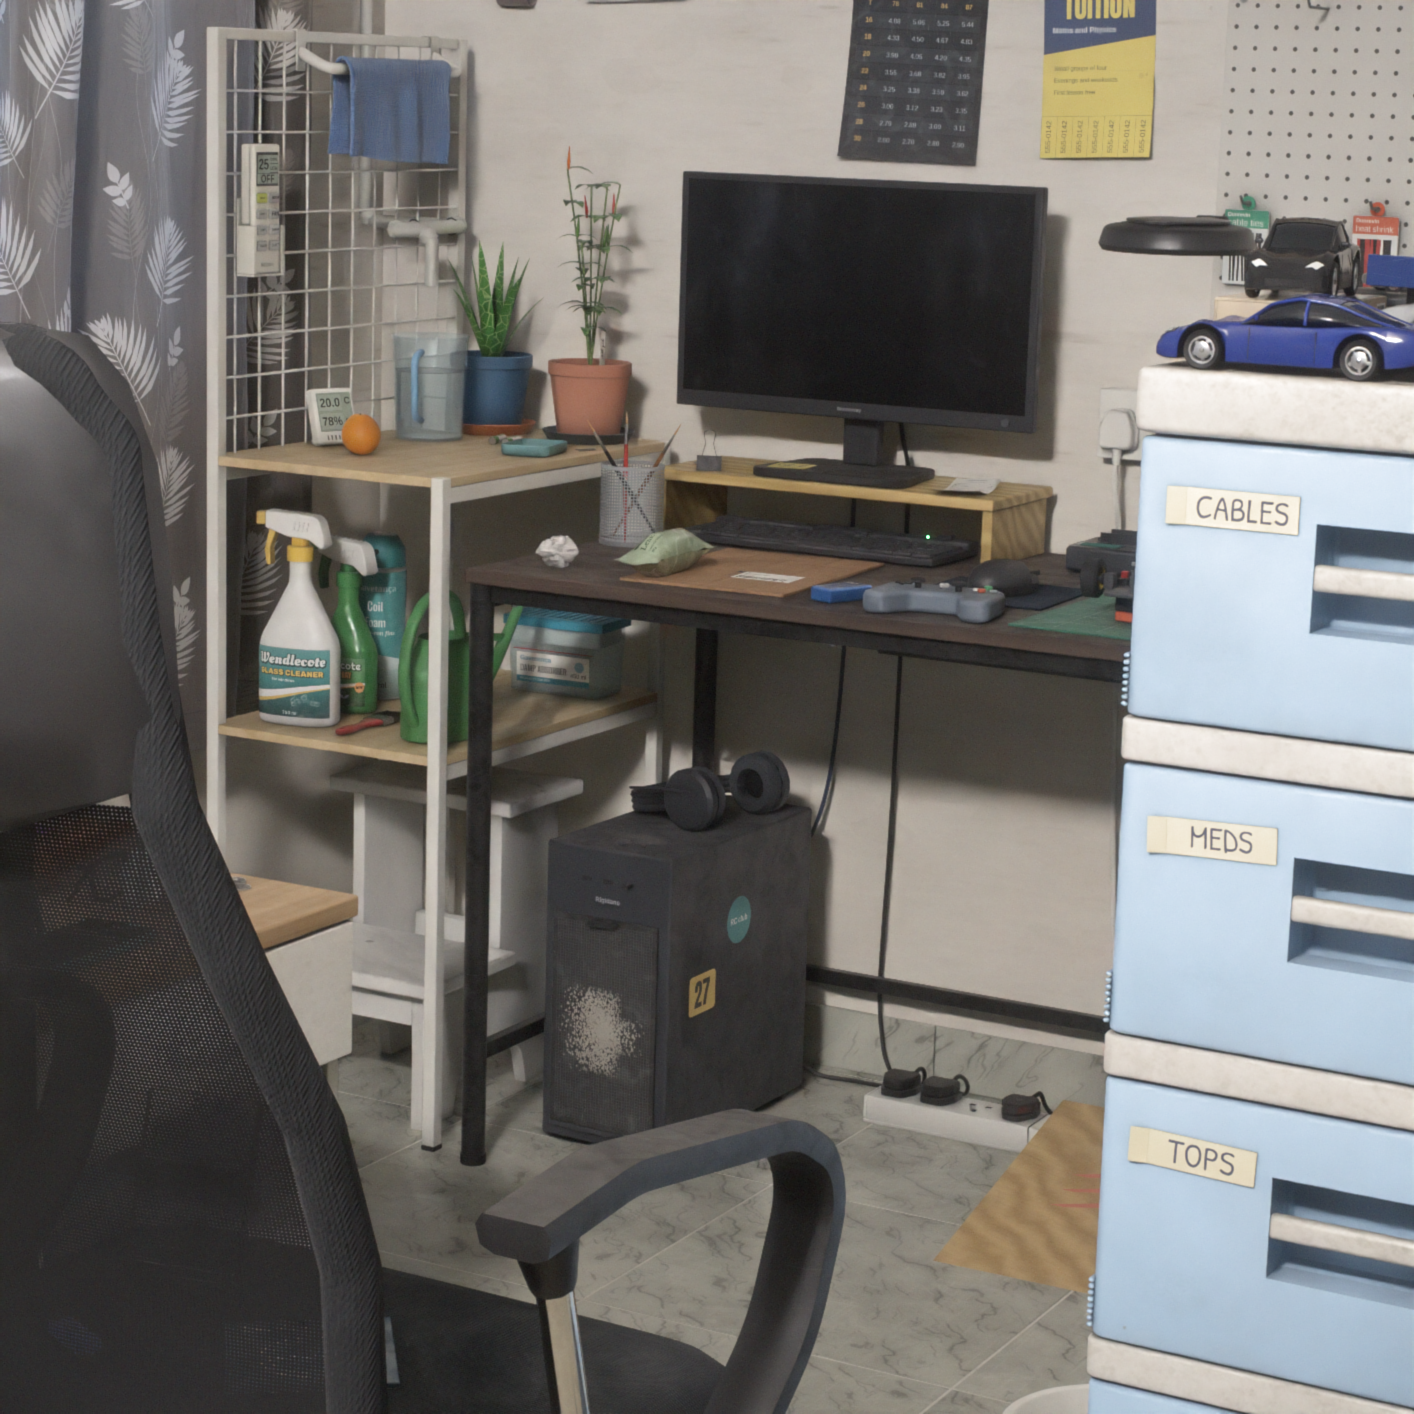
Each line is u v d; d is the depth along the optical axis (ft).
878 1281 11.728
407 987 13.055
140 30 12.553
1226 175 12.685
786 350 13.329
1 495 4.817
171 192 12.931
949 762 13.767
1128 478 13.164
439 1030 12.905
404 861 14.161
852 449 13.392
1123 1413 7.118
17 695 4.861
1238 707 6.726
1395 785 6.586
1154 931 6.900
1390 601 6.666
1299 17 12.443
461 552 14.823
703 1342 11.111
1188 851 6.827
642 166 14.042
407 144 13.548
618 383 13.756
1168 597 6.764
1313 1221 6.845
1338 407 6.510
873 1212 12.445
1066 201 13.107
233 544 13.448
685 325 13.534
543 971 13.950
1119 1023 6.975
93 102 12.518
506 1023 13.728
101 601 4.852
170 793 4.913
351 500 14.794
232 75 13.037
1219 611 6.713
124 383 4.852
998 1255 11.954
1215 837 6.792
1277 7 12.479
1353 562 6.691
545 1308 5.533
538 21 14.182
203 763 14.045
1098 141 12.960
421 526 14.909
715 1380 6.532
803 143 13.644
